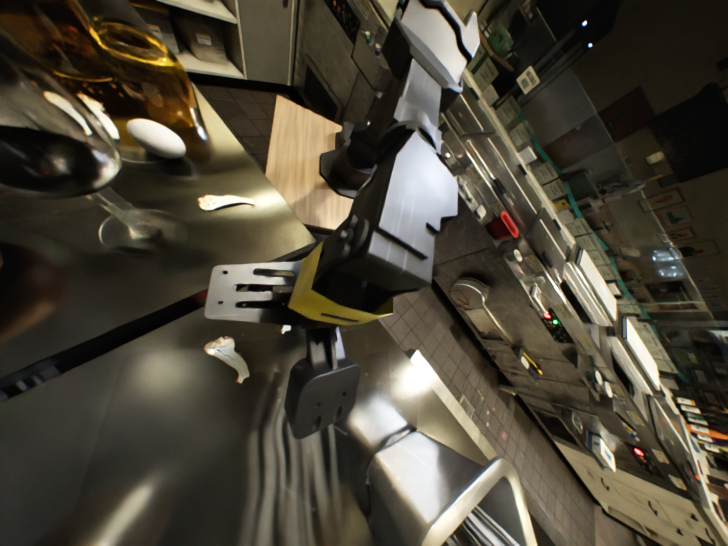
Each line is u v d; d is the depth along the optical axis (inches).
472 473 8.38
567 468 78.67
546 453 74.39
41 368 6.88
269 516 8.00
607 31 128.59
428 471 8.80
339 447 10.05
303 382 4.34
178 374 7.88
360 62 36.40
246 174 11.83
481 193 39.62
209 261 9.55
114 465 6.50
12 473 5.60
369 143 17.82
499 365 67.37
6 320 6.27
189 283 8.91
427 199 4.03
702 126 136.28
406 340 56.02
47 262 7.03
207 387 8.20
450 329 67.24
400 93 5.92
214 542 7.09
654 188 165.13
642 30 132.08
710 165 142.36
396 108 4.84
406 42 6.57
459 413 17.56
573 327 42.65
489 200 39.37
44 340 6.52
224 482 7.65
